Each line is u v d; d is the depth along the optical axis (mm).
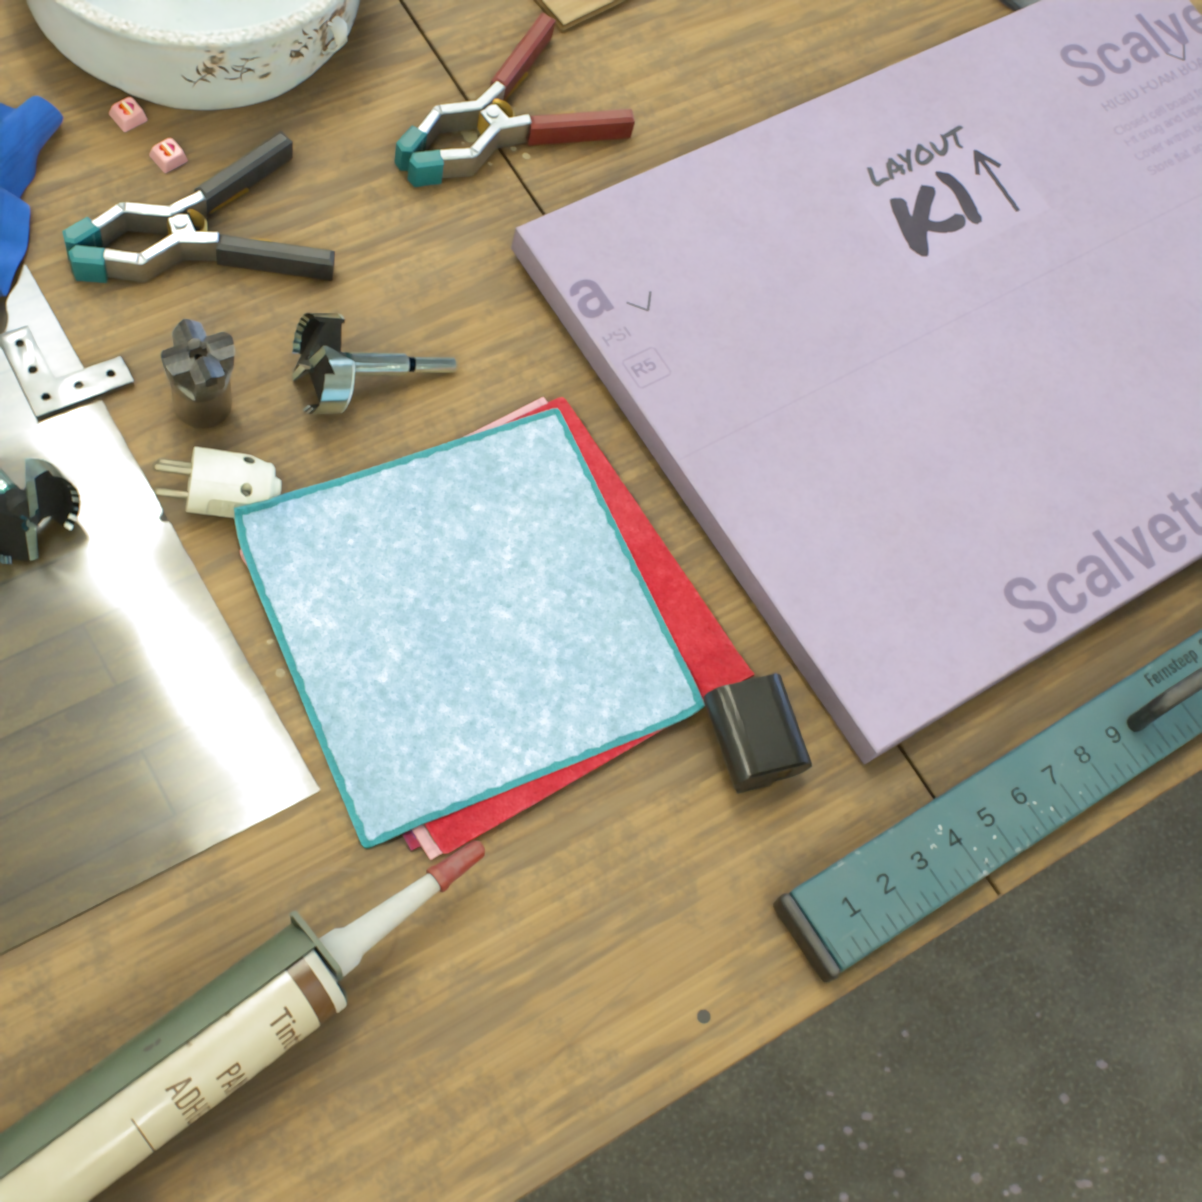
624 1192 1745
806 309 1083
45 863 894
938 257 1117
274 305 1052
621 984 922
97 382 1004
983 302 1110
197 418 998
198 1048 819
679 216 1093
